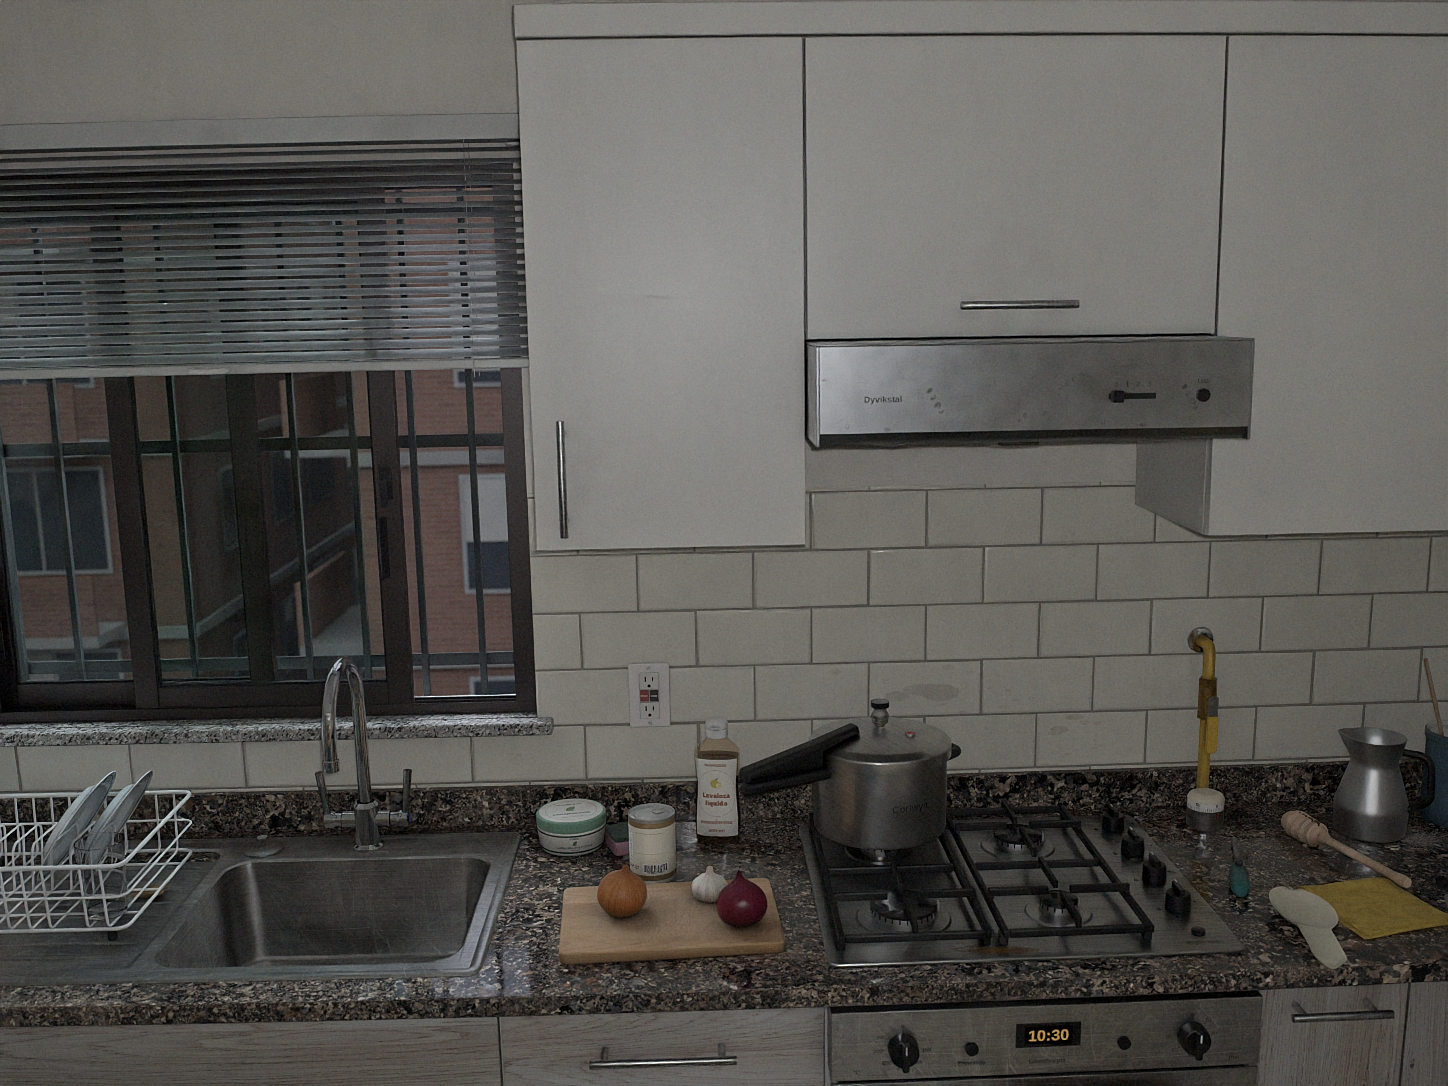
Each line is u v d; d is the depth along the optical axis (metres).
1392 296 1.934
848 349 1.783
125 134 2.099
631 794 2.362
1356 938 1.885
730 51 1.843
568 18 1.823
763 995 1.785
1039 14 1.842
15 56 2.130
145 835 2.339
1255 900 2.014
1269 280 1.924
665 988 1.789
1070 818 2.264
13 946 1.934
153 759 2.349
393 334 2.181
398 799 2.349
